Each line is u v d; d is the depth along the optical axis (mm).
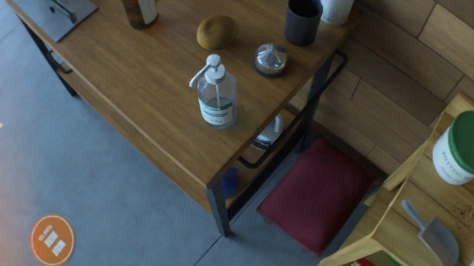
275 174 1652
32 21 899
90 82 801
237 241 1520
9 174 1639
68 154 1691
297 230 1271
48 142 1719
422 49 835
